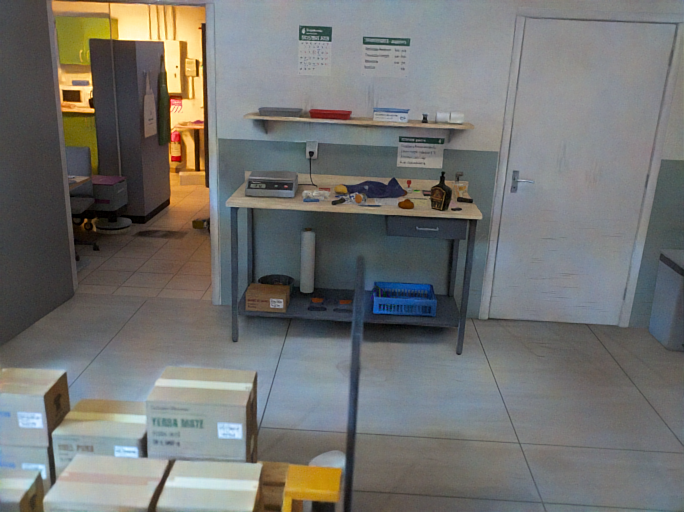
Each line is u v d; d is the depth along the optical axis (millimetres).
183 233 6445
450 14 3926
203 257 5593
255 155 4251
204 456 2314
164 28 8497
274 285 4175
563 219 4295
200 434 2286
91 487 2100
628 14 3868
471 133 4144
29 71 3887
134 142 6270
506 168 4204
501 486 2784
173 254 5638
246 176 4279
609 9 3877
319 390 3501
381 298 4044
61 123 4379
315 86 4096
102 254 5558
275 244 4438
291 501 2020
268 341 4056
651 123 4075
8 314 3872
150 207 6653
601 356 4046
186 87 8784
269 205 3713
